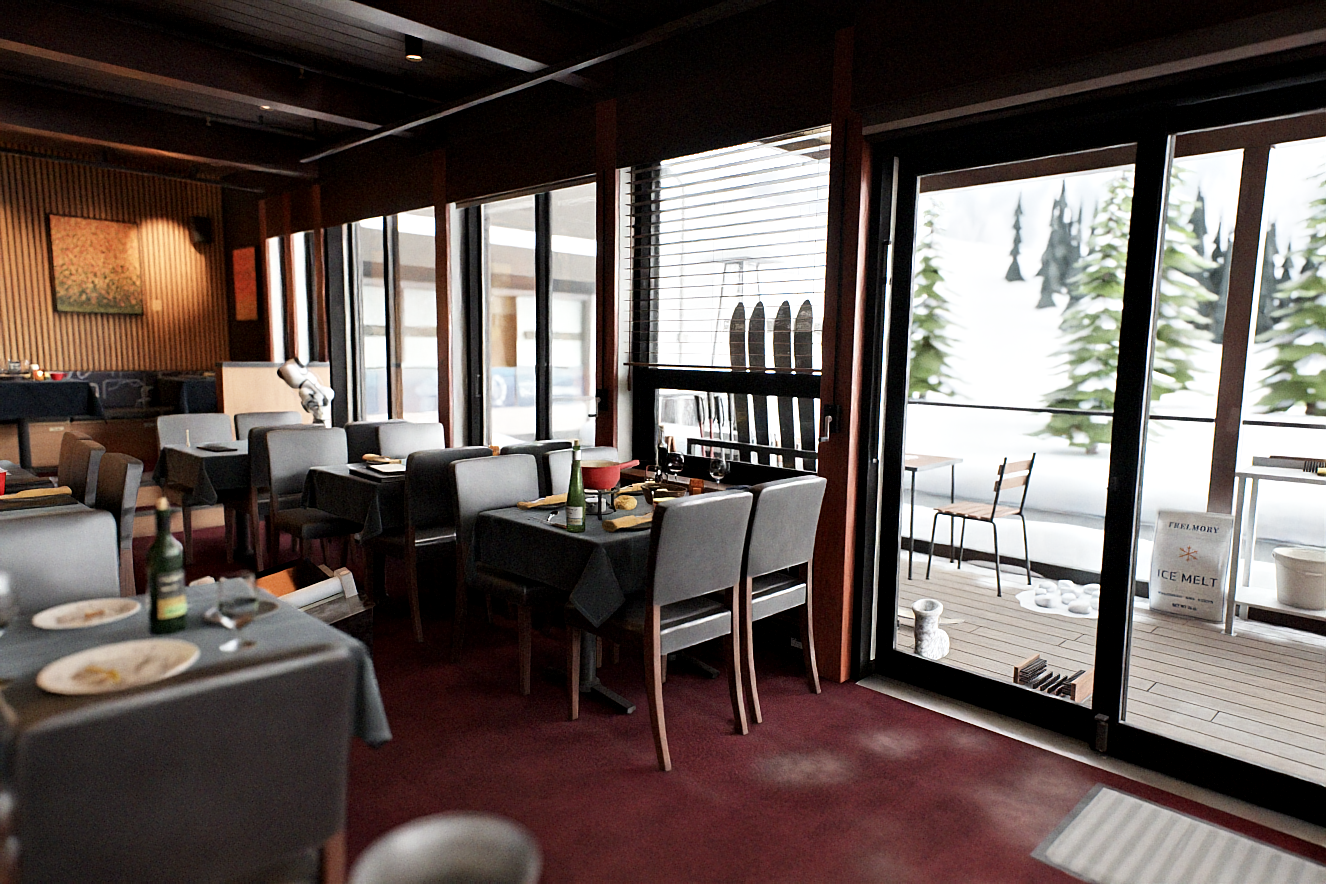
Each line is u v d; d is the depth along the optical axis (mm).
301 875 1536
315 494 4631
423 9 3562
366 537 4084
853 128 3393
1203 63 2505
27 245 7397
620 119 4350
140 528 6165
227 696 1296
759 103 3718
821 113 3498
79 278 7626
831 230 3497
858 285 3442
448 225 5609
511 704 3363
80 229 7601
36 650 1882
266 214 7726
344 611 3379
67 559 2453
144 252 7995
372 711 1929
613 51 3724
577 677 3216
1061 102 2864
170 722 1251
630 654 3925
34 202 7395
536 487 3976
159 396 7606
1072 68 2750
